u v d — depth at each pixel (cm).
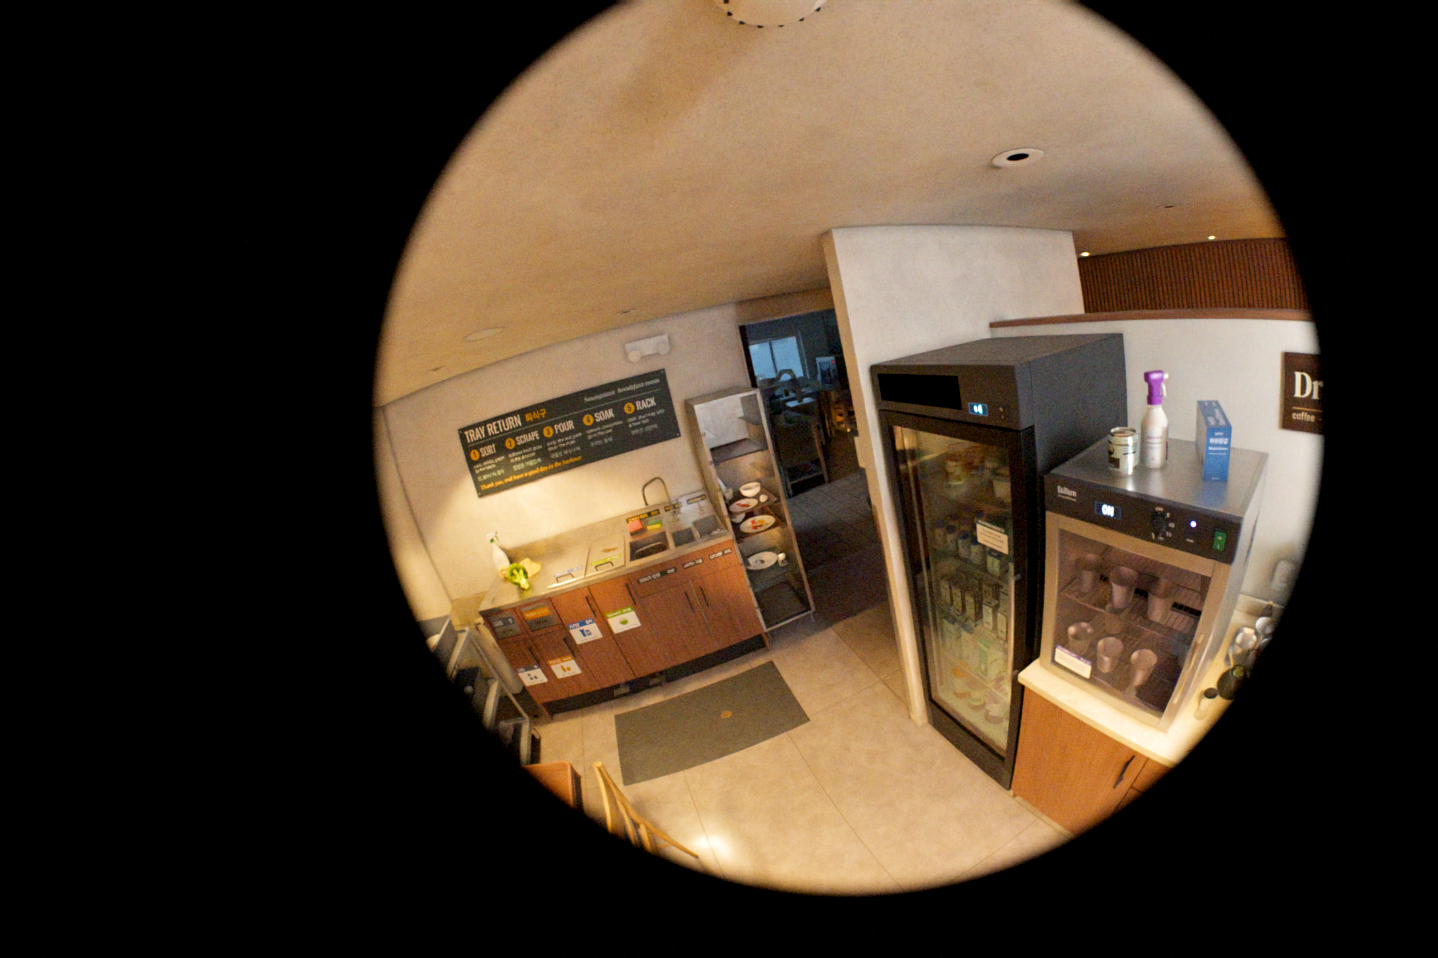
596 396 237.0
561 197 51.2
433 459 183.5
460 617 182.7
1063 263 181.0
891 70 40.1
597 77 27.6
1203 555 53.4
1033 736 99.9
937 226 142.6
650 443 256.7
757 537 291.2
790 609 269.2
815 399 756.6
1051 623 90.8
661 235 89.6
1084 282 342.0
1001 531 99.9
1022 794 109.3
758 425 250.5
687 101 38.5
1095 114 51.7
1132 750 65.6
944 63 38.9
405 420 169.9
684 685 219.4
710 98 39.3
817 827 121.2
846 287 128.2
